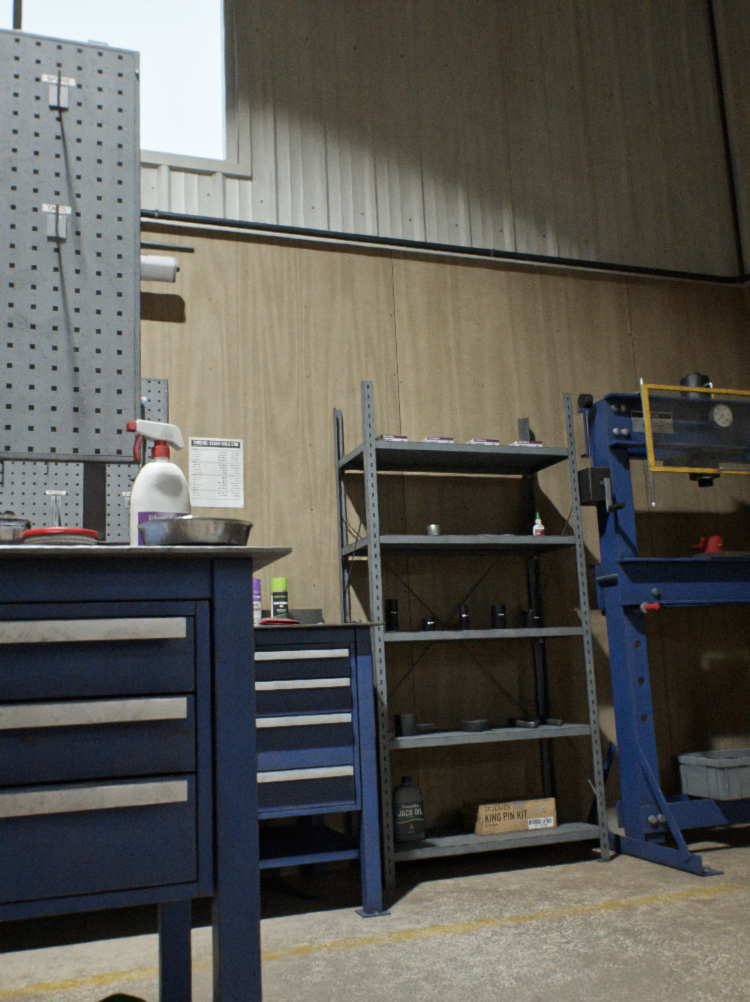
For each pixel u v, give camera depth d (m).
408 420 4.083
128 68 1.865
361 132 4.287
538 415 4.304
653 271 4.596
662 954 2.416
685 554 4.431
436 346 4.194
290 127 4.172
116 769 1.089
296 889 3.333
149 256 3.669
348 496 3.929
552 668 4.096
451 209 4.372
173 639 1.137
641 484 4.421
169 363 3.780
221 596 1.161
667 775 4.188
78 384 1.722
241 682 1.150
